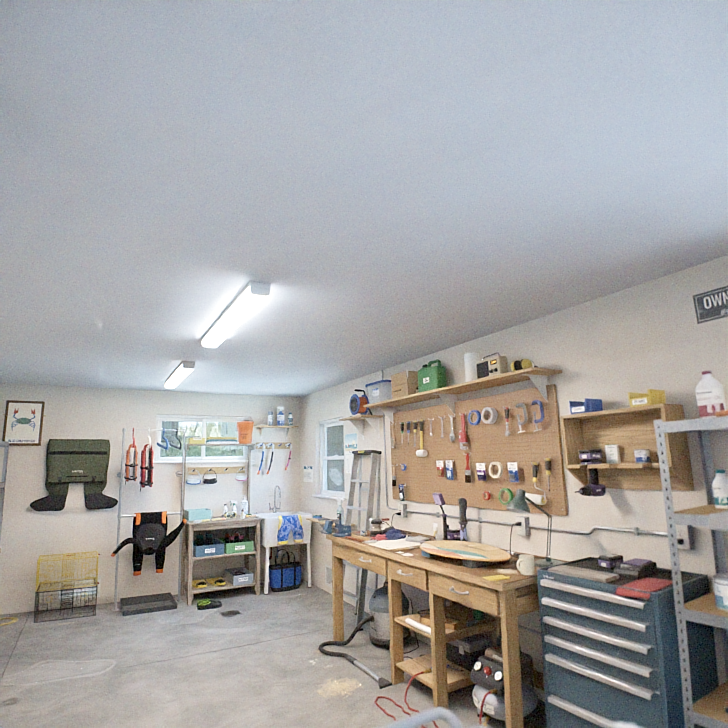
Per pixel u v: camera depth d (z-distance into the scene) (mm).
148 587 5319
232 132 1278
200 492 5813
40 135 1242
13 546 4753
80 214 1664
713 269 2201
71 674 3273
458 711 2753
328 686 3132
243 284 2400
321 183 1538
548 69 1081
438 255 2118
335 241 1956
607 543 2569
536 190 1603
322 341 3598
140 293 2476
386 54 1036
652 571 2207
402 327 3272
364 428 5046
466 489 3568
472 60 1056
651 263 2243
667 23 947
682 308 2320
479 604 2491
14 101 1112
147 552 5065
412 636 4019
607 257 2168
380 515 4635
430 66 1072
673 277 2370
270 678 3264
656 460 2357
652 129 1288
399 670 3170
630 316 2564
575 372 2849
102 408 5441
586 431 2728
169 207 1648
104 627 4291
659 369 2402
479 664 2690
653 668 1850
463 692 2988
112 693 3007
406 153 1394
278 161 1415
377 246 2013
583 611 2120
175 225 1777
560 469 2856
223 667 3448
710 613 1727
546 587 2350
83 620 4476
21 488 4891
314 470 6088
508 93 1159
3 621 4368
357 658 3589
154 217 1711
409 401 4166
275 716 2747
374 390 4436
